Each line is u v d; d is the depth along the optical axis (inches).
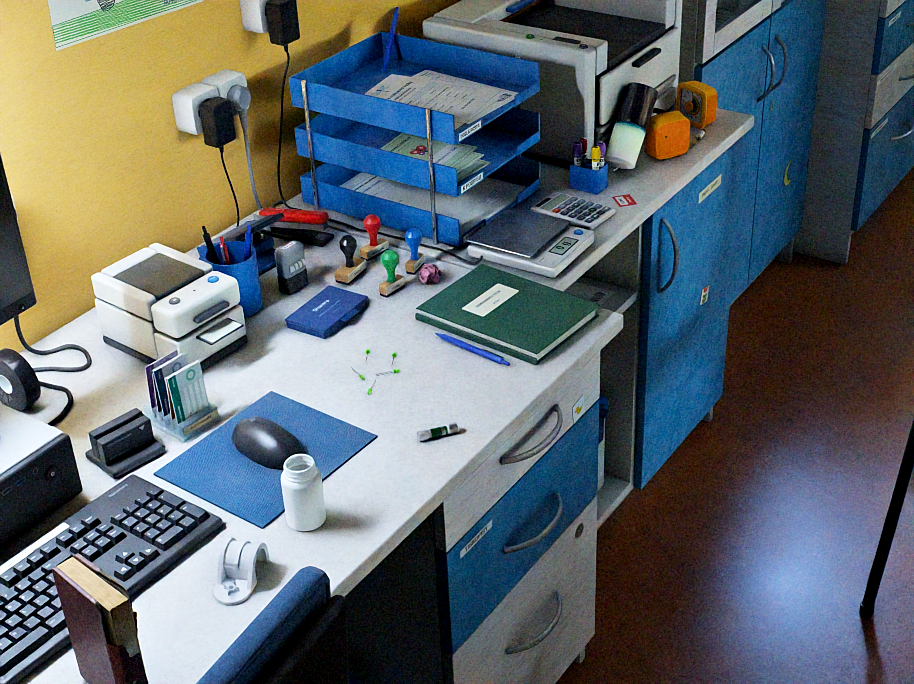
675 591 99.16
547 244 82.93
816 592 98.46
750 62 112.93
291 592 49.69
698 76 105.23
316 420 69.42
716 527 105.07
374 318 78.08
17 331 74.28
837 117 132.09
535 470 76.29
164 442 68.52
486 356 73.76
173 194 84.30
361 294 79.28
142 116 80.23
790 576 100.02
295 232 87.04
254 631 48.03
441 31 94.80
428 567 71.22
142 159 81.21
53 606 57.44
